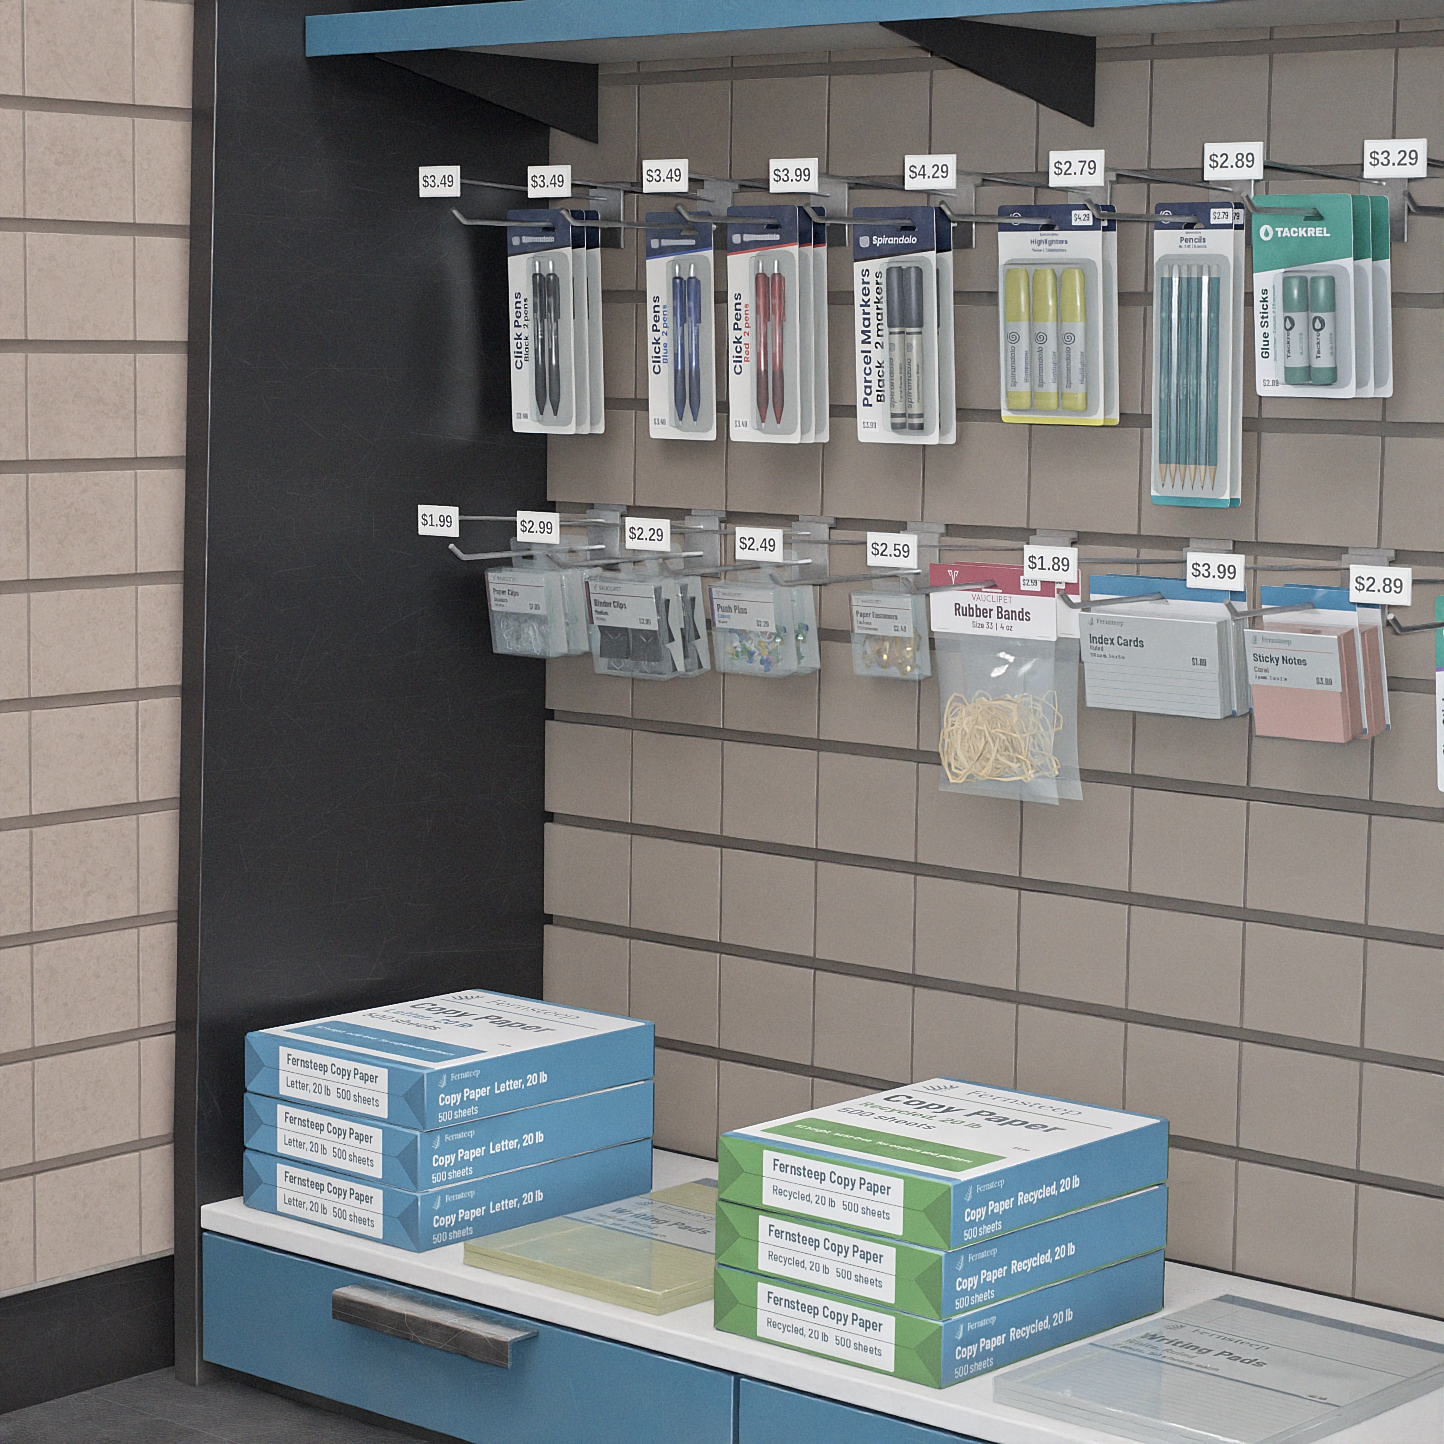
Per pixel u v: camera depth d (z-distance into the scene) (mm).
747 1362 2543
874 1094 2710
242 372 2898
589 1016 3003
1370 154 2362
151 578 2916
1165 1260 2807
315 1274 2849
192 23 2883
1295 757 2690
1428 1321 2640
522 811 3205
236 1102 2962
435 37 2818
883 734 2956
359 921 3056
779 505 3012
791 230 2880
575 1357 2659
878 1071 2988
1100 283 2709
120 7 2823
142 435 2879
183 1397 2924
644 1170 2991
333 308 2971
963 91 2849
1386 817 2641
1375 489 2625
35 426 2793
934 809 2926
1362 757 2651
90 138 2811
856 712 2973
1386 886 2646
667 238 3025
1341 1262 2698
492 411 3131
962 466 2879
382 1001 3086
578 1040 2912
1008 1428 2389
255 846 2954
